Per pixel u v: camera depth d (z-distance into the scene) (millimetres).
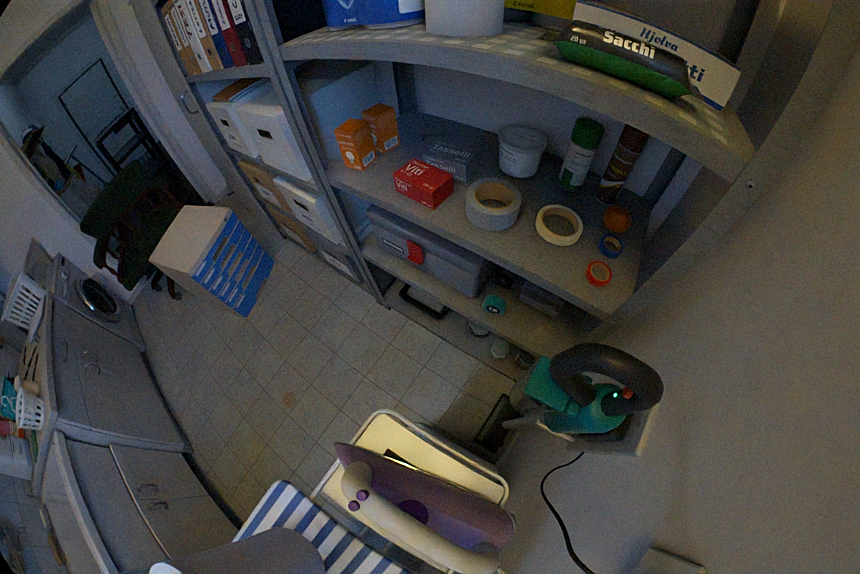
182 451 928
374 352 1328
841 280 86
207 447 1034
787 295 153
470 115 773
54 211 606
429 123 794
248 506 911
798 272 144
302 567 224
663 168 543
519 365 1134
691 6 237
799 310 132
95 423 463
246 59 461
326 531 297
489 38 286
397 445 390
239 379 1237
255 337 1357
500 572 219
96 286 1020
